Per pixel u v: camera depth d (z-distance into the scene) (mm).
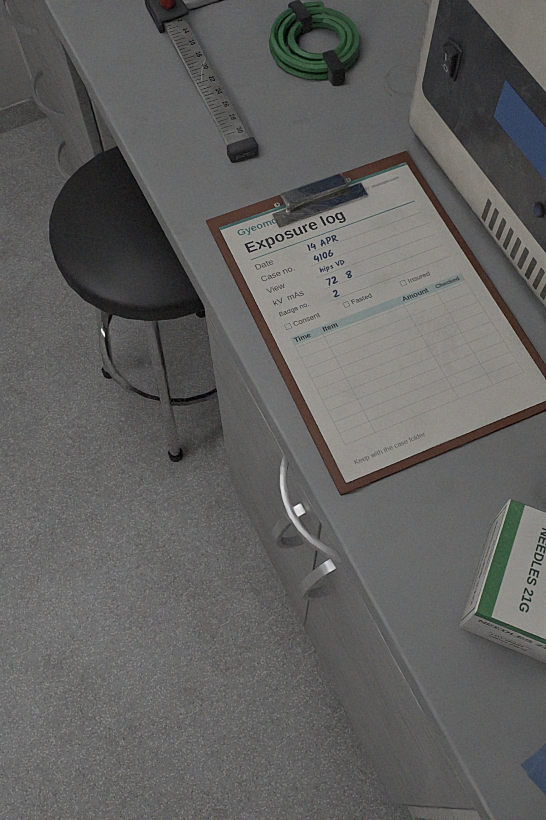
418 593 670
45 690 1498
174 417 1569
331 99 902
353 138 878
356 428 728
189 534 1621
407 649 651
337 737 1461
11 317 1837
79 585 1579
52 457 1692
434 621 660
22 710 1483
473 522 696
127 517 1636
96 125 1372
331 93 906
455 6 698
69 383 1765
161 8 936
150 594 1571
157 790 1427
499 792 608
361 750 1452
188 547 1609
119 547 1610
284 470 828
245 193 847
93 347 1803
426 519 697
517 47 645
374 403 739
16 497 1656
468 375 751
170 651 1525
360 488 709
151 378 1770
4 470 1681
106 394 1754
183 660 1518
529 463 718
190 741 1459
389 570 678
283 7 963
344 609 976
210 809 1414
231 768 1441
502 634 624
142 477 1672
